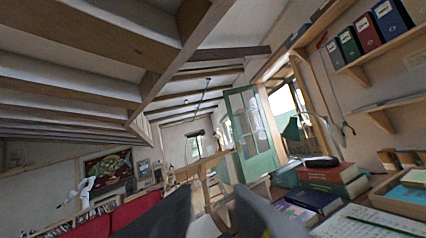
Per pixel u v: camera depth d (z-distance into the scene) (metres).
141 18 0.592
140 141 3.451
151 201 2.826
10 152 3.951
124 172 4.230
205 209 1.180
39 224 3.581
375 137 1.548
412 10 1.138
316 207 0.584
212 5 0.467
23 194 3.612
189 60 1.908
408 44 1.316
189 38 0.587
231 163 3.798
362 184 0.653
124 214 2.649
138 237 0.064
